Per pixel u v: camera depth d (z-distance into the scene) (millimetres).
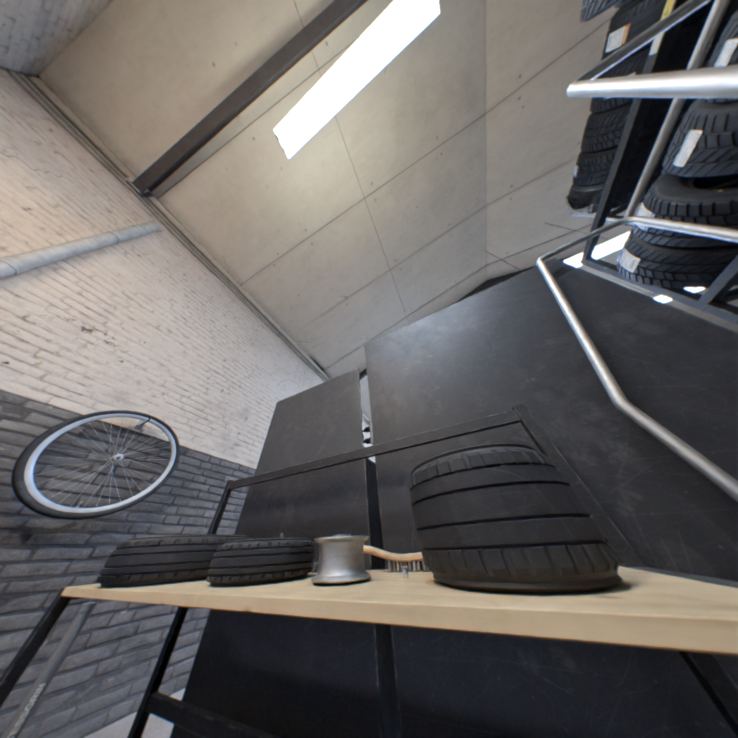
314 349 4105
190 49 1813
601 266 1273
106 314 1548
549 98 2634
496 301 1056
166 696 615
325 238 3041
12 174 1358
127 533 1282
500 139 3008
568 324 795
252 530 946
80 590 523
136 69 1778
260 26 1870
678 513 432
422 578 366
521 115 2793
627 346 656
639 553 426
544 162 3069
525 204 3494
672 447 449
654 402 549
